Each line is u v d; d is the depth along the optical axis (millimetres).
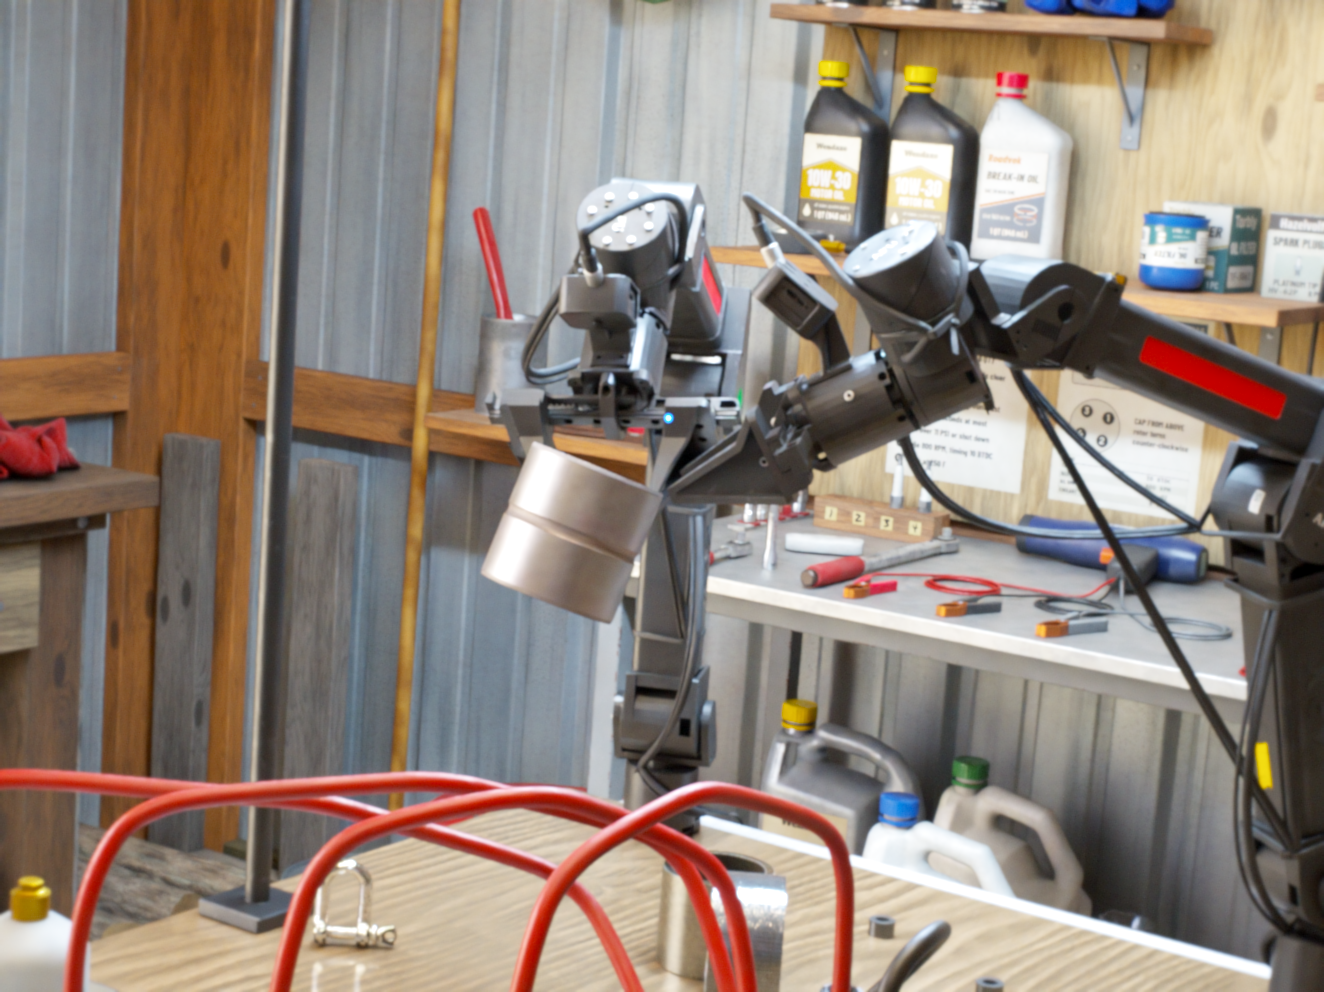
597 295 1564
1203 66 2859
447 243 3598
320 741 3672
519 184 3491
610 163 3419
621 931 1779
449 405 3553
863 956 1763
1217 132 2858
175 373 3845
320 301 3720
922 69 2982
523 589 1506
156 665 3849
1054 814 2928
